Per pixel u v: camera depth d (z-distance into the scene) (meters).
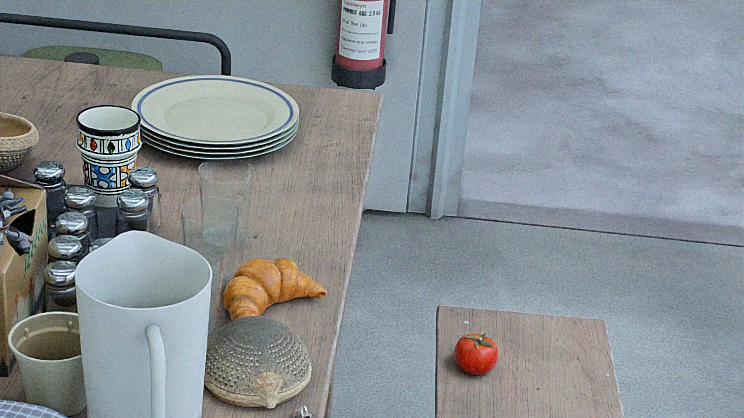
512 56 4.491
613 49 4.617
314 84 3.290
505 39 4.625
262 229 1.816
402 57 3.239
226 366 1.459
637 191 3.681
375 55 3.125
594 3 5.022
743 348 3.030
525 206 3.556
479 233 3.409
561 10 4.927
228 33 3.247
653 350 2.996
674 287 3.244
